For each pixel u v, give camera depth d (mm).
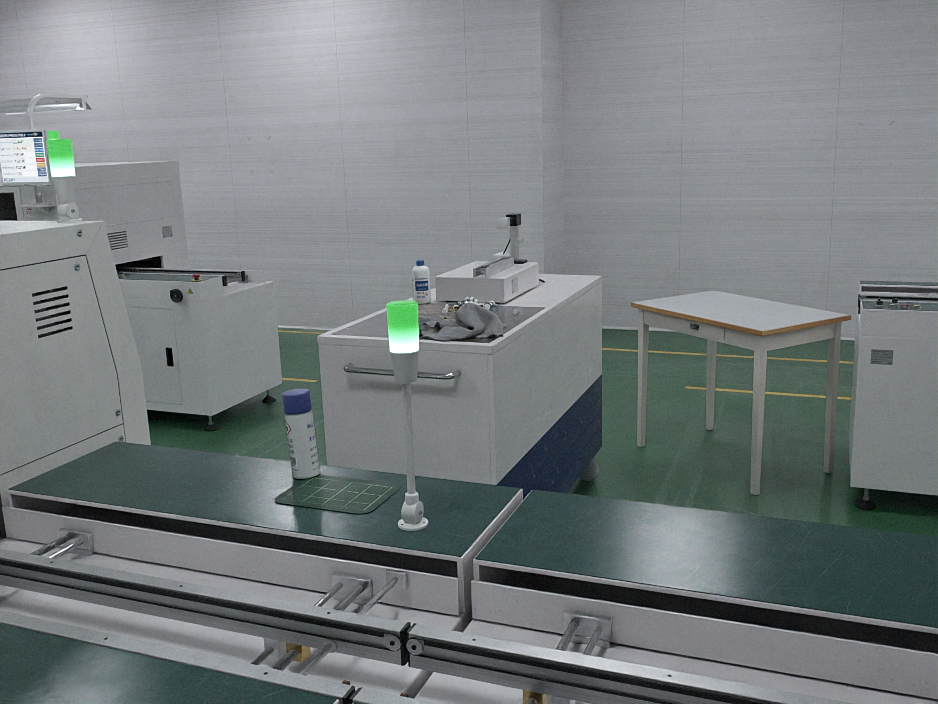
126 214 5759
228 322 5456
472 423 3039
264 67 7868
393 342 1734
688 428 5189
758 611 1689
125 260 5772
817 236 7093
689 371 6400
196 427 5511
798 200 7085
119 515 2227
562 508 1894
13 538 2115
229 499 2001
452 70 7255
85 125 8715
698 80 7159
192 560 1914
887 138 6763
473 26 7113
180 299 5207
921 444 3854
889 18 6587
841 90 6805
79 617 1750
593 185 7649
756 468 4181
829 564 1615
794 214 7118
